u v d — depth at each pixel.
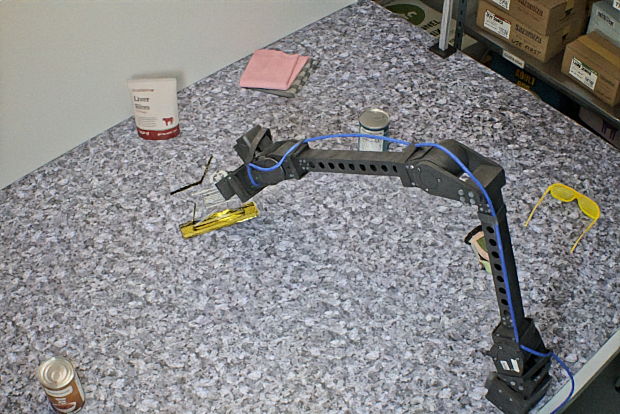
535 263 1.929
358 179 2.115
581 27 3.002
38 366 1.722
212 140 2.213
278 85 2.324
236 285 1.883
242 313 1.830
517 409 1.609
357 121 2.267
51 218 2.018
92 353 1.750
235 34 2.385
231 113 2.288
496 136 2.232
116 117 2.244
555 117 2.292
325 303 1.851
